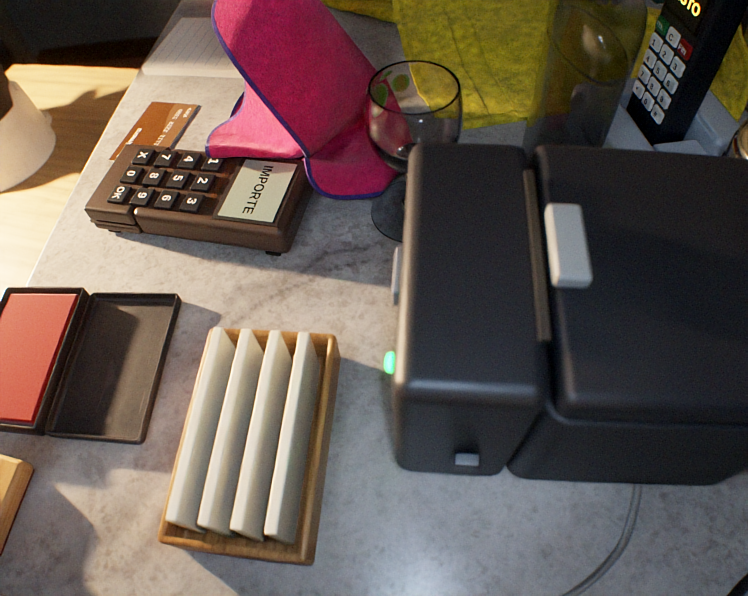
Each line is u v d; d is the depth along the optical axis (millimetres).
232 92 493
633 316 198
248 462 258
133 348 350
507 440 223
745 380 180
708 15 275
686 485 278
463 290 210
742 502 269
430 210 233
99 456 315
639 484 282
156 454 314
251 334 298
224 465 263
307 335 293
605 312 200
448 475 295
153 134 469
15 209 644
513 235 222
